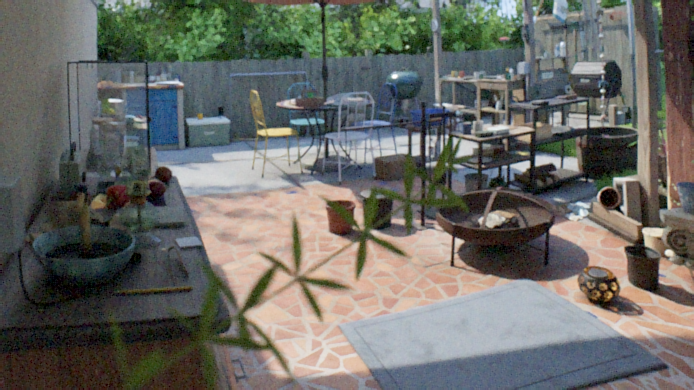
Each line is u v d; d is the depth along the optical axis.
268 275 0.296
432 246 2.935
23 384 0.741
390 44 10.570
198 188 4.594
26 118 1.416
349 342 1.899
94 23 4.069
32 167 1.445
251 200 4.204
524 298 2.095
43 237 1.003
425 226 3.304
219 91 7.304
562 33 8.032
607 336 1.725
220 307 0.871
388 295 2.322
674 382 1.512
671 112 2.466
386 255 2.863
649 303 1.934
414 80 7.423
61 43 2.209
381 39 10.461
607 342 1.690
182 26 9.821
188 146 6.748
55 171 1.864
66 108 2.298
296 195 4.326
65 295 0.865
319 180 4.827
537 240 2.791
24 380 0.742
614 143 3.761
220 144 6.805
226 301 2.329
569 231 2.852
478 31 10.895
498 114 5.992
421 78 7.609
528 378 1.532
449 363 1.666
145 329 0.779
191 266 1.055
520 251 2.667
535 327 1.837
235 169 5.385
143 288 0.928
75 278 0.885
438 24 7.405
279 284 2.531
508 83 5.453
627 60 6.650
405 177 0.461
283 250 3.043
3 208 0.784
